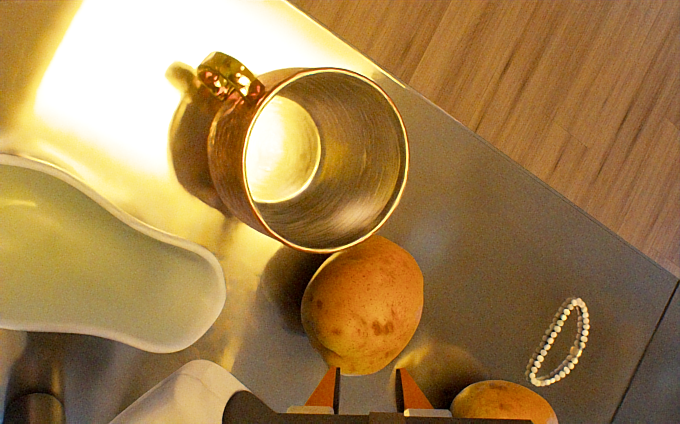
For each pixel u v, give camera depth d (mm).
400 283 371
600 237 527
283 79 307
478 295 482
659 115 1765
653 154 1782
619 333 558
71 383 365
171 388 122
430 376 476
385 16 1356
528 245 495
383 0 1348
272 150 390
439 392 482
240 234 393
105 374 372
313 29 390
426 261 456
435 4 1403
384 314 363
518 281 497
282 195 398
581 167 1674
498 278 488
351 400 449
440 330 472
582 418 557
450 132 446
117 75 347
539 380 526
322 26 392
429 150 441
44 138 337
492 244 479
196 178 375
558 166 1639
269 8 376
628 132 1725
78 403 368
